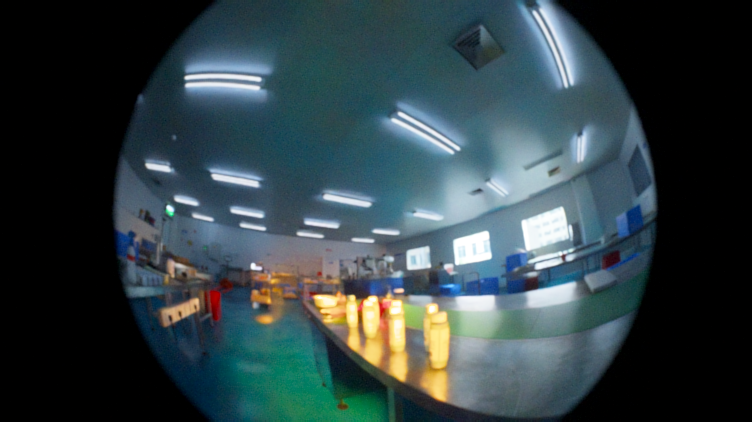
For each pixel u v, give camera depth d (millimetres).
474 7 543
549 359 133
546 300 465
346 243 9823
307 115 1832
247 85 1132
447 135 2311
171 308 328
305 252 8380
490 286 2965
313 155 2620
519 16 415
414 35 970
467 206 5185
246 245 6686
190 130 1264
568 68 604
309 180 3353
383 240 9844
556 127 1666
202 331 919
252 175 2879
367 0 610
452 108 1824
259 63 965
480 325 476
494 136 2220
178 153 1500
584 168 2480
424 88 1576
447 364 277
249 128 1772
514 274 1895
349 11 704
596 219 2282
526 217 4667
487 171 3218
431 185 3823
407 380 236
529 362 164
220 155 2072
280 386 702
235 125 1626
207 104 1080
